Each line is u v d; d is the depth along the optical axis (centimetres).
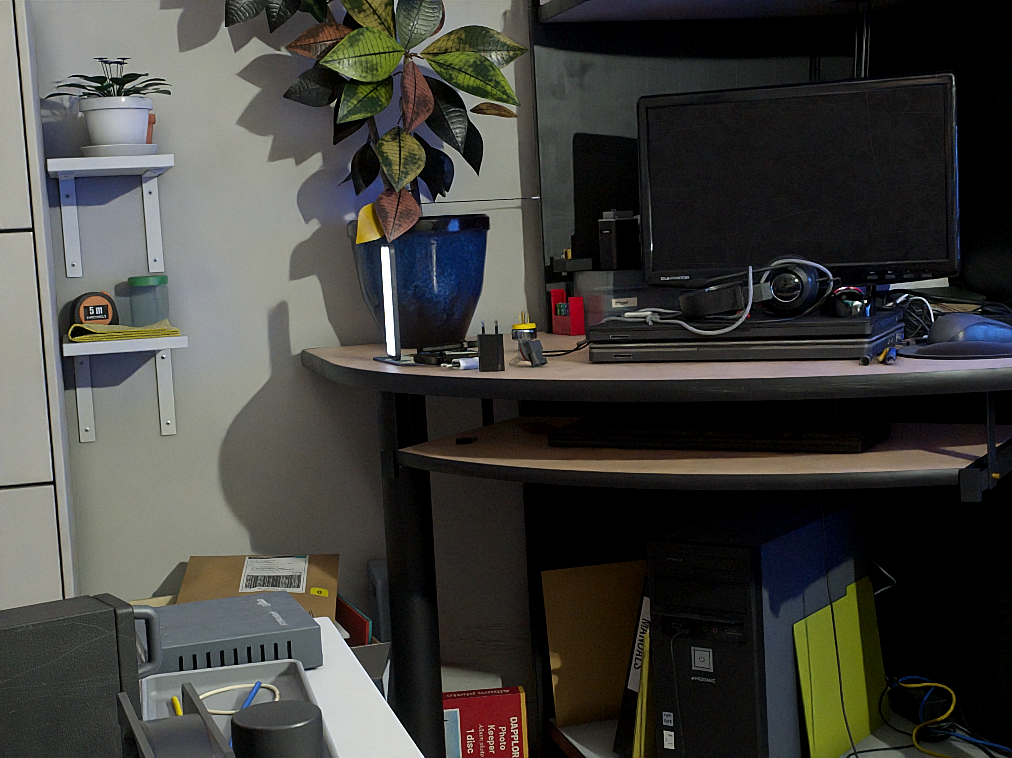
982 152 248.8
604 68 271.2
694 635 233.6
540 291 280.0
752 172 241.7
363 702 83.8
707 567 230.1
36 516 193.6
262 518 270.3
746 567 226.4
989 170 247.4
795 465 195.3
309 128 267.0
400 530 247.2
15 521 193.0
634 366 206.4
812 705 239.4
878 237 235.5
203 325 265.0
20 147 189.7
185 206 262.7
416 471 246.7
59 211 257.5
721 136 243.0
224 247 264.9
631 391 189.2
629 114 273.0
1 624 59.6
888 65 274.8
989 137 246.7
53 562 194.6
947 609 257.7
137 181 260.4
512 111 257.7
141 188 260.6
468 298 255.1
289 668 86.9
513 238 277.9
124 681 61.6
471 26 246.6
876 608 266.2
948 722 258.8
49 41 255.0
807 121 238.1
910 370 184.0
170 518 266.2
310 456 271.6
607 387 190.6
